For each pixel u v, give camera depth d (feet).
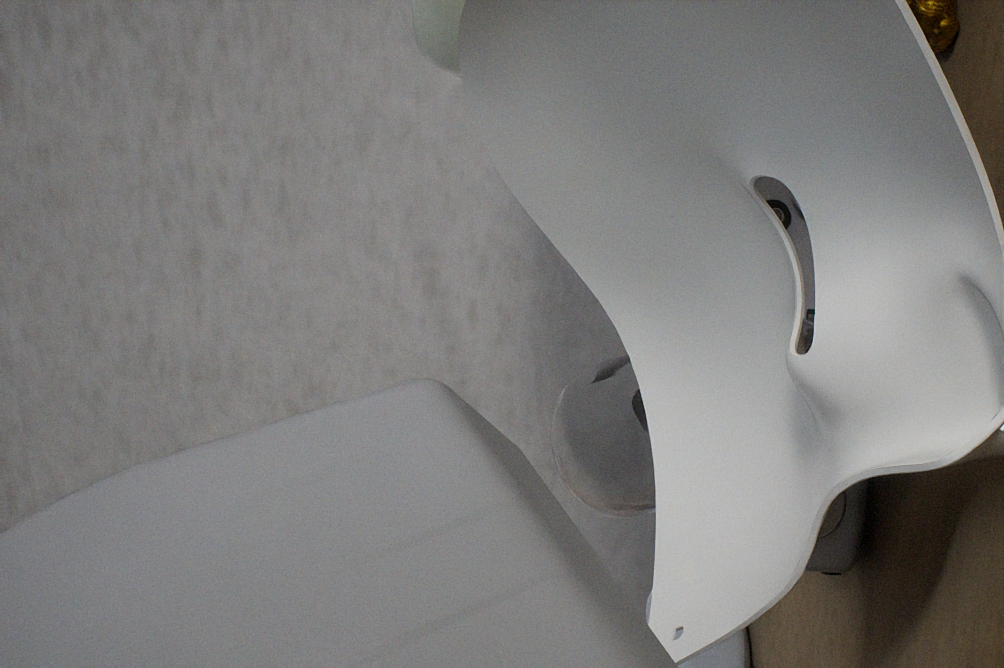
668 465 1.354
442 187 1.969
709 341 1.316
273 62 1.878
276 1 1.837
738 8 1.104
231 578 0.594
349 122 1.921
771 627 1.966
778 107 1.140
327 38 1.862
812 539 1.148
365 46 1.867
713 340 1.312
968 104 1.254
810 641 1.744
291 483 0.627
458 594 0.561
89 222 1.998
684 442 1.344
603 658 0.525
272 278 2.042
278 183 1.967
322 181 1.965
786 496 1.231
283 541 0.602
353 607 0.567
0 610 0.631
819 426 1.165
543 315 2.071
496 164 1.332
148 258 2.026
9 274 2.040
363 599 0.569
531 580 0.558
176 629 0.583
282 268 2.034
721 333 1.303
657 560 1.339
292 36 1.860
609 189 1.290
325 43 1.865
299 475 0.629
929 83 0.962
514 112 1.283
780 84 1.128
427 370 2.119
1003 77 1.172
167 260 2.028
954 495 1.250
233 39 1.863
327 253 2.021
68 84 1.895
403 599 0.565
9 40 1.865
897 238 1.070
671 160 1.242
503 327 2.081
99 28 1.856
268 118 1.918
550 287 2.047
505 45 1.231
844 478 1.119
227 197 1.978
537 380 2.127
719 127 1.187
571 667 0.524
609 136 1.253
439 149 1.940
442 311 2.068
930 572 1.306
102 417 2.164
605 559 2.299
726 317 1.294
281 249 2.018
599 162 1.276
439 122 1.920
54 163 1.953
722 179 1.228
